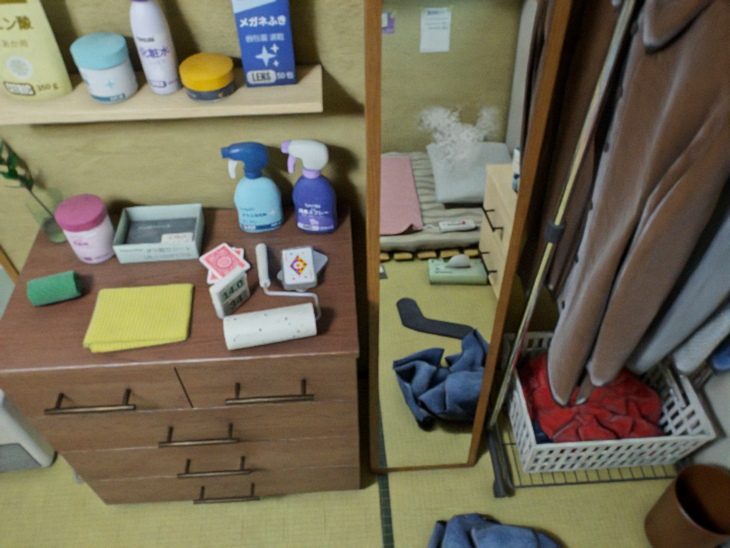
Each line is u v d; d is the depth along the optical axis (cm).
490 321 129.4
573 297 110.3
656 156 74.9
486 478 168.4
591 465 158.7
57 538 158.6
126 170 126.6
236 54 108.5
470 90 93.4
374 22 85.6
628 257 82.7
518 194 107.2
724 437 152.6
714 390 155.8
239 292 113.6
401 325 128.6
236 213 133.7
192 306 116.1
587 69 99.4
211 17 103.1
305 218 126.2
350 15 104.3
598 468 158.2
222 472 137.5
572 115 104.9
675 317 93.1
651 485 166.6
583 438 151.1
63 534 159.3
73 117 101.5
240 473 137.5
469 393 146.4
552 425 150.4
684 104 69.0
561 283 128.1
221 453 138.7
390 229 110.9
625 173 88.3
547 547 149.0
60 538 158.6
